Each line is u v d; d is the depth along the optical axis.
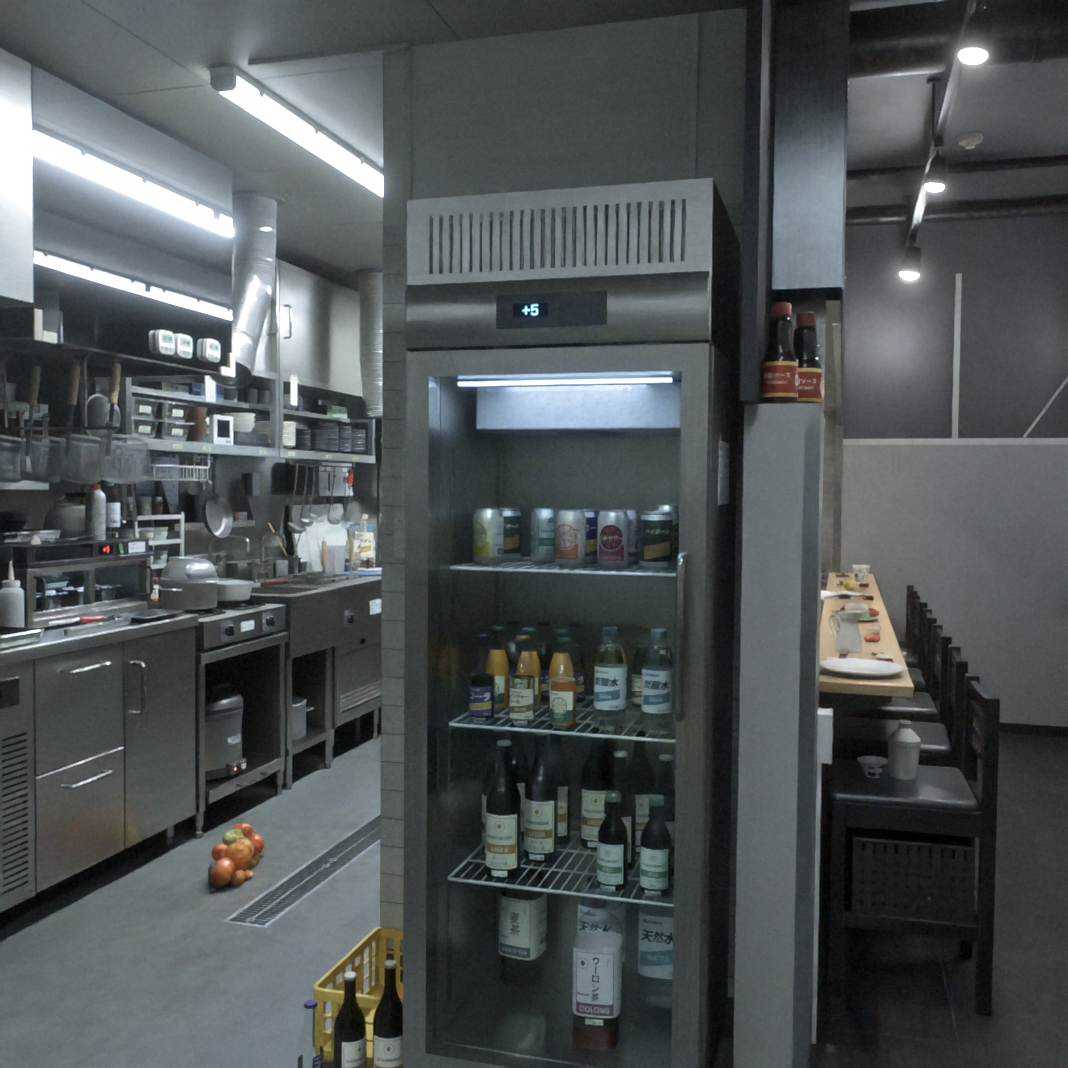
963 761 2.991
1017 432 5.879
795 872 2.154
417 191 2.706
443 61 2.674
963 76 3.872
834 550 6.037
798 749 2.143
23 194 2.739
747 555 2.159
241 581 4.487
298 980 2.831
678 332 1.966
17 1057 2.437
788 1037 2.170
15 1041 2.507
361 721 5.970
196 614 3.883
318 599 4.776
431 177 2.694
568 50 2.583
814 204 2.387
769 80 2.236
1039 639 5.756
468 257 2.086
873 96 4.076
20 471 3.316
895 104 4.158
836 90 2.365
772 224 2.412
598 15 2.511
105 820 3.432
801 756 2.142
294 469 5.821
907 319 6.020
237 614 4.147
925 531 5.901
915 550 5.919
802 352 2.245
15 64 2.704
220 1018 2.625
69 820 3.271
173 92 3.029
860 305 6.089
